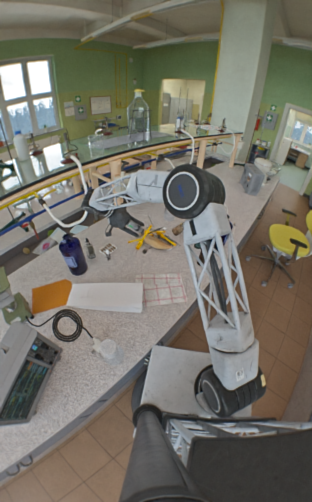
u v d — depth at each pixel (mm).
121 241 1052
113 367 574
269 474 104
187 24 2586
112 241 1050
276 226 1827
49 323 675
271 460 118
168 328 695
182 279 872
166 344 1248
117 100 5029
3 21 1398
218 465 127
